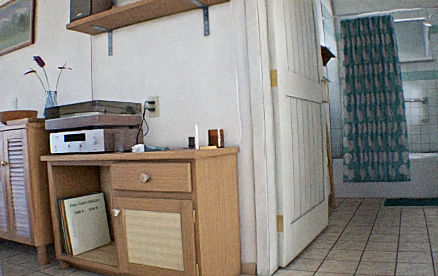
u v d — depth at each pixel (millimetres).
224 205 1803
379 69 3679
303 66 2397
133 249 1751
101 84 2354
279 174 1971
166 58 2117
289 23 2196
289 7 2215
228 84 1950
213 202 1708
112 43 2299
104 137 1854
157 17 2117
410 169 3651
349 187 3960
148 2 1867
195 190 1591
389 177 3702
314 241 2459
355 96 3868
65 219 2029
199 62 2021
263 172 1874
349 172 3913
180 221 1619
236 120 1940
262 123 1864
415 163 3624
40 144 2138
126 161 1755
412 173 3643
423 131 4210
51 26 2575
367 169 3800
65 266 2082
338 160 3992
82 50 2426
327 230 2714
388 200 3584
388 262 1911
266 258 1887
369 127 3761
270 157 1918
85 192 2262
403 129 3619
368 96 3755
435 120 4134
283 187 1970
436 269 1702
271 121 1947
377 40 3659
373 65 3746
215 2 1922
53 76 2574
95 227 2202
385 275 1734
